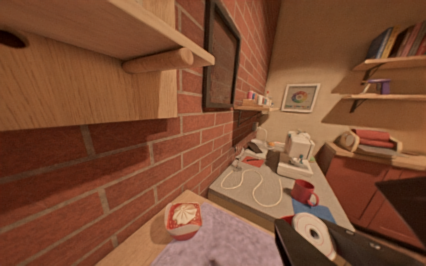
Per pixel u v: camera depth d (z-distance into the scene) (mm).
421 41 789
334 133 1258
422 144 998
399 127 1037
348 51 1083
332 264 90
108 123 216
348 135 1096
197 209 312
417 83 944
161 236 300
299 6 1173
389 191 62
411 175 858
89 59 156
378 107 1070
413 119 992
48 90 134
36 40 122
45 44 127
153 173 322
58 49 134
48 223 179
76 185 197
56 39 128
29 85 124
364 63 921
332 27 1098
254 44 800
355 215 1075
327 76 1187
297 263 89
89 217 221
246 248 281
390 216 965
